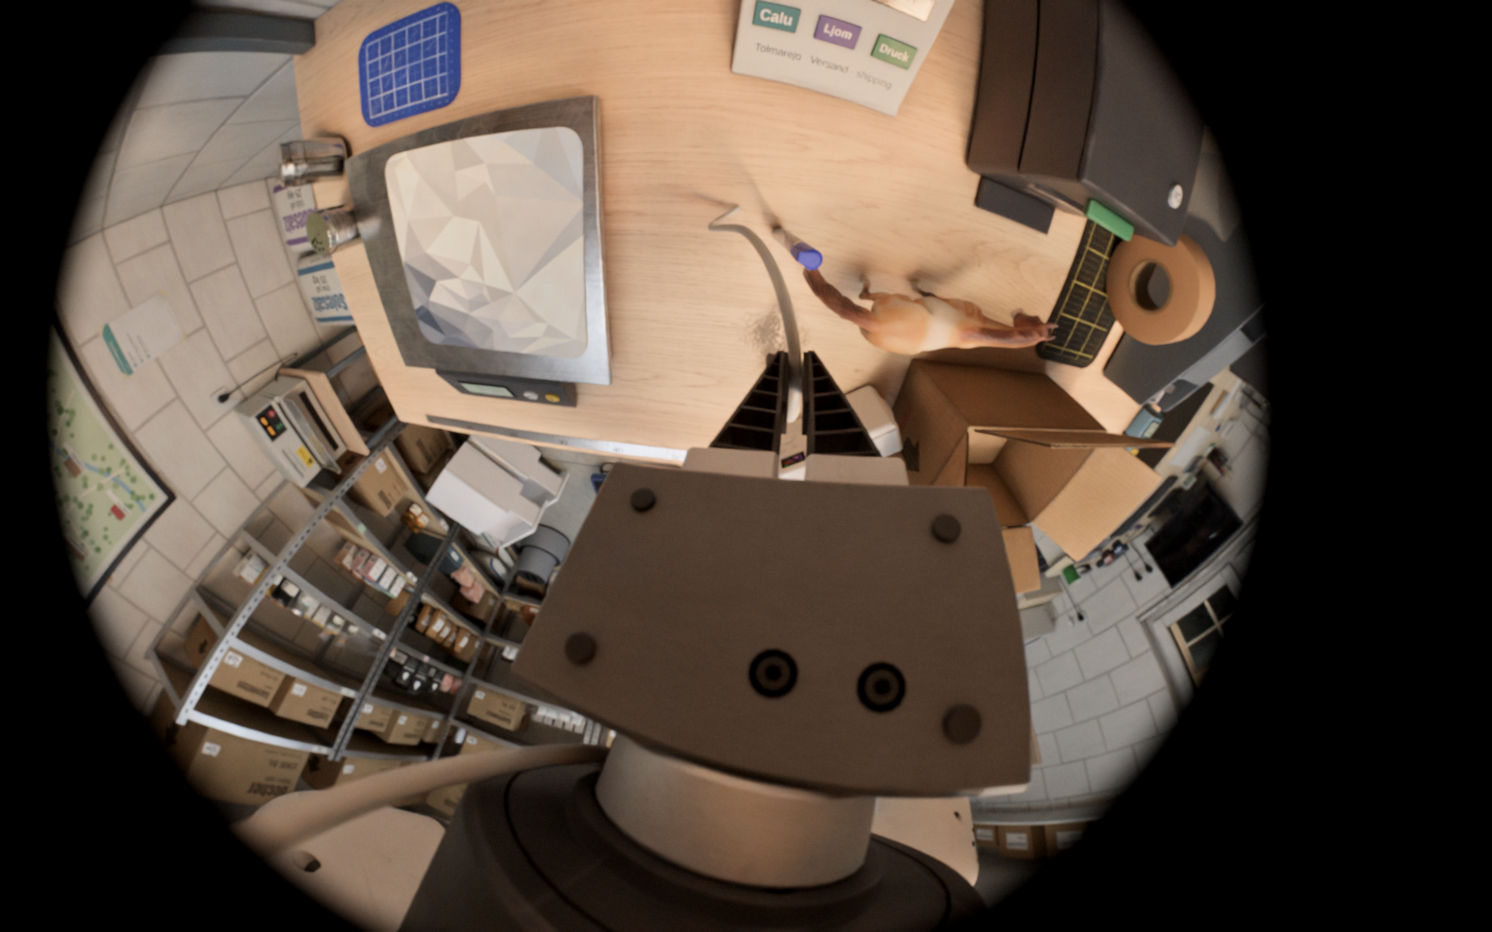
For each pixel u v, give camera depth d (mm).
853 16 152
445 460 1901
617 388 471
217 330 720
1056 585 1220
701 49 223
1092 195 115
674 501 74
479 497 1492
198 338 639
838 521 60
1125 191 91
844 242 311
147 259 367
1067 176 117
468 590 2227
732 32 209
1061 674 922
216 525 700
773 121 255
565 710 1755
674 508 73
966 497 53
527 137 251
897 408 402
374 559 1326
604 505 78
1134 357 232
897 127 230
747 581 56
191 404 627
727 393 449
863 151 253
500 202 291
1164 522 602
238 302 798
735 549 62
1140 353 221
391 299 379
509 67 243
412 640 1868
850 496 63
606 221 339
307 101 243
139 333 386
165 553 443
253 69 186
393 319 399
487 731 1759
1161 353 184
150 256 376
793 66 210
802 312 366
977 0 122
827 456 85
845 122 240
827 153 262
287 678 690
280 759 447
